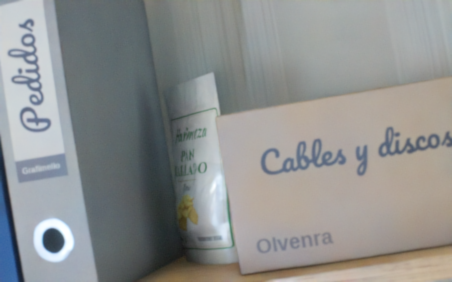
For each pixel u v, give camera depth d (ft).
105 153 2.871
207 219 3.050
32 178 2.669
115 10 3.194
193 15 3.569
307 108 2.613
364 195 2.578
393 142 2.556
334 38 3.439
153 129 3.407
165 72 3.599
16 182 2.683
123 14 3.276
